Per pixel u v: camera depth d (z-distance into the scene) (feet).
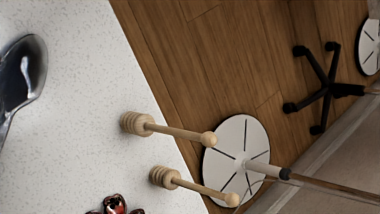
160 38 4.640
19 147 1.046
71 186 1.162
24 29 1.003
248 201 6.300
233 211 6.099
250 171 5.985
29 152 1.065
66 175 1.145
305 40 6.511
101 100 1.174
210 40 5.152
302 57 6.543
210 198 5.596
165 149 1.365
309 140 7.149
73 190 1.168
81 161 1.168
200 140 1.042
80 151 1.160
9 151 1.032
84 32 1.104
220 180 5.609
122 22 4.287
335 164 6.700
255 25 5.660
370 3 4.224
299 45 6.429
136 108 1.258
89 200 1.209
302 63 6.574
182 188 1.452
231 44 5.414
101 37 1.139
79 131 1.146
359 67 7.759
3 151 1.023
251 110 5.940
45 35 1.038
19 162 1.053
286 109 6.388
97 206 1.231
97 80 1.154
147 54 4.563
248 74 5.750
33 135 1.064
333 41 6.897
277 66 6.155
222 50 5.324
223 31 5.273
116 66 1.186
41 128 1.074
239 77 5.637
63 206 1.157
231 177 5.719
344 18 7.163
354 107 7.843
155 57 4.641
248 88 5.805
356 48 7.557
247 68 5.713
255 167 5.566
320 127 6.952
